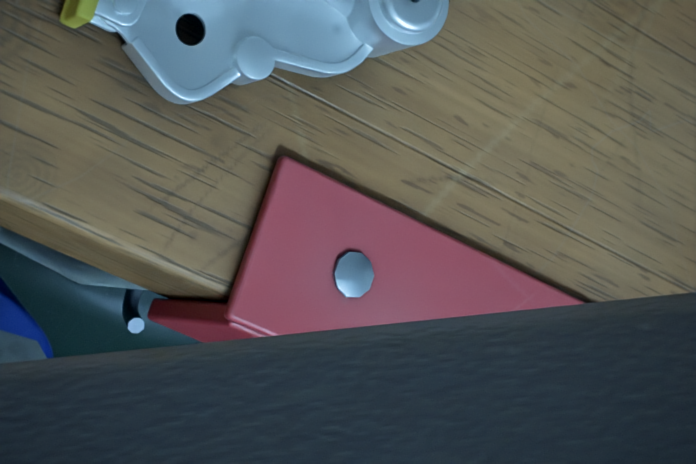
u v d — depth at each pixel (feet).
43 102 0.960
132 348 3.024
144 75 0.979
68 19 0.953
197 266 1.006
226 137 1.015
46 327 2.960
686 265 1.186
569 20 1.138
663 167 1.177
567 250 1.136
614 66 1.156
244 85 1.021
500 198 1.110
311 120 1.043
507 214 1.113
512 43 1.116
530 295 1.109
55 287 2.918
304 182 1.029
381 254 1.055
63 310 2.941
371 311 1.051
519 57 1.118
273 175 1.024
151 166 0.992
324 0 1.018
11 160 0.950
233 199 1.017
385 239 1.056
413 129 1.078
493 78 1.108
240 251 1.019
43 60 0.960
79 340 2.984
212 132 1.011
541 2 1.127
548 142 1.129
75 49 0.969
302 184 1.028
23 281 2.910
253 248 1.013
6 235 1.961
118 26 0.961
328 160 1.049
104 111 0.978
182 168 1.001
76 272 1.794
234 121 1.018
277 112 1.032
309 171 1.031
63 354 2.999
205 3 0.985
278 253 1.020
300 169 1.028
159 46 0.971
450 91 1.092
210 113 1.010
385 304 1.056
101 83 0.977
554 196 1.131
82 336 2.979
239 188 1.019
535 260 1.124
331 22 1.019
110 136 0.979
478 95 1.102
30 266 2.904
